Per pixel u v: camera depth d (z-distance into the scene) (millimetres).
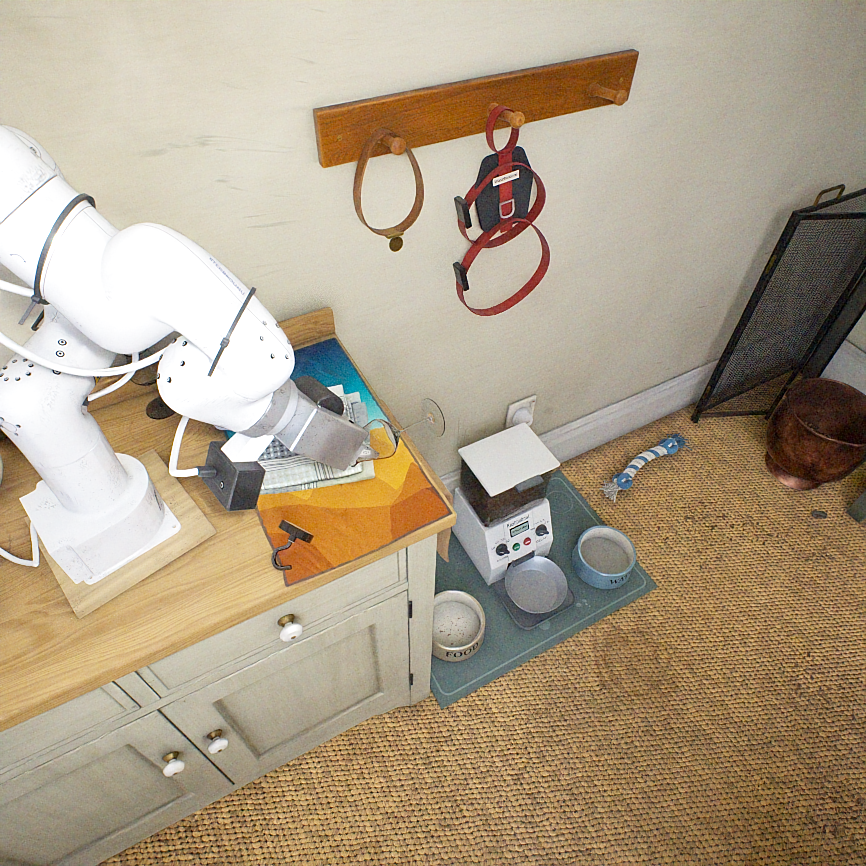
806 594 1654
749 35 1143
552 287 1366
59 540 722
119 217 828
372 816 1302
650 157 1237
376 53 844
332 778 1348
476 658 1524
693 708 1456
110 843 1129
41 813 923
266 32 763
